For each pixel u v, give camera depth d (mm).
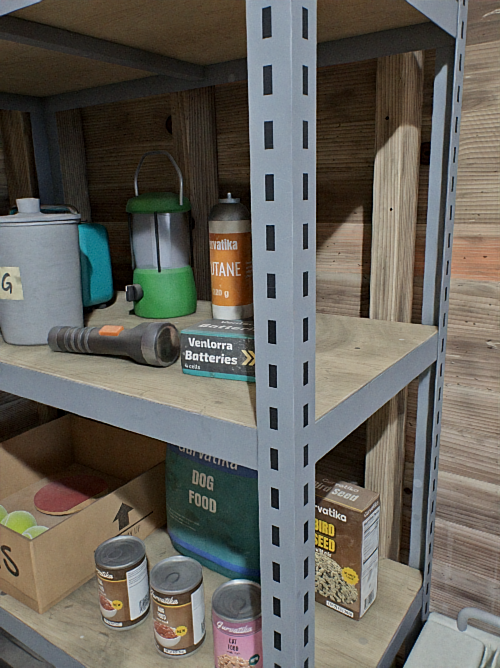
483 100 822
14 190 1297
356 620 823
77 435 1301
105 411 605
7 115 1251
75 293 794
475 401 924
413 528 921
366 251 978
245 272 856
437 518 1013
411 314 945
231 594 735
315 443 502
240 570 887
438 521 1010
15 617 854
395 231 842
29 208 766
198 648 777
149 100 1181
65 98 1170
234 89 1056
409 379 706
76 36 740
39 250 738
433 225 794
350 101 936
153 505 1042
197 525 921
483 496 952
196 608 761
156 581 764
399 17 714
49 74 987
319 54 833
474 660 756
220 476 876
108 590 803
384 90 805
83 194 1334
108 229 1343
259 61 403
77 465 1316
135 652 778
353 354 692
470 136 841
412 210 884
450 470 980
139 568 812
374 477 959
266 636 533
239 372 603
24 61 888
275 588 512
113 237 1341
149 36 768
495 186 836
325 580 841
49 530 847
